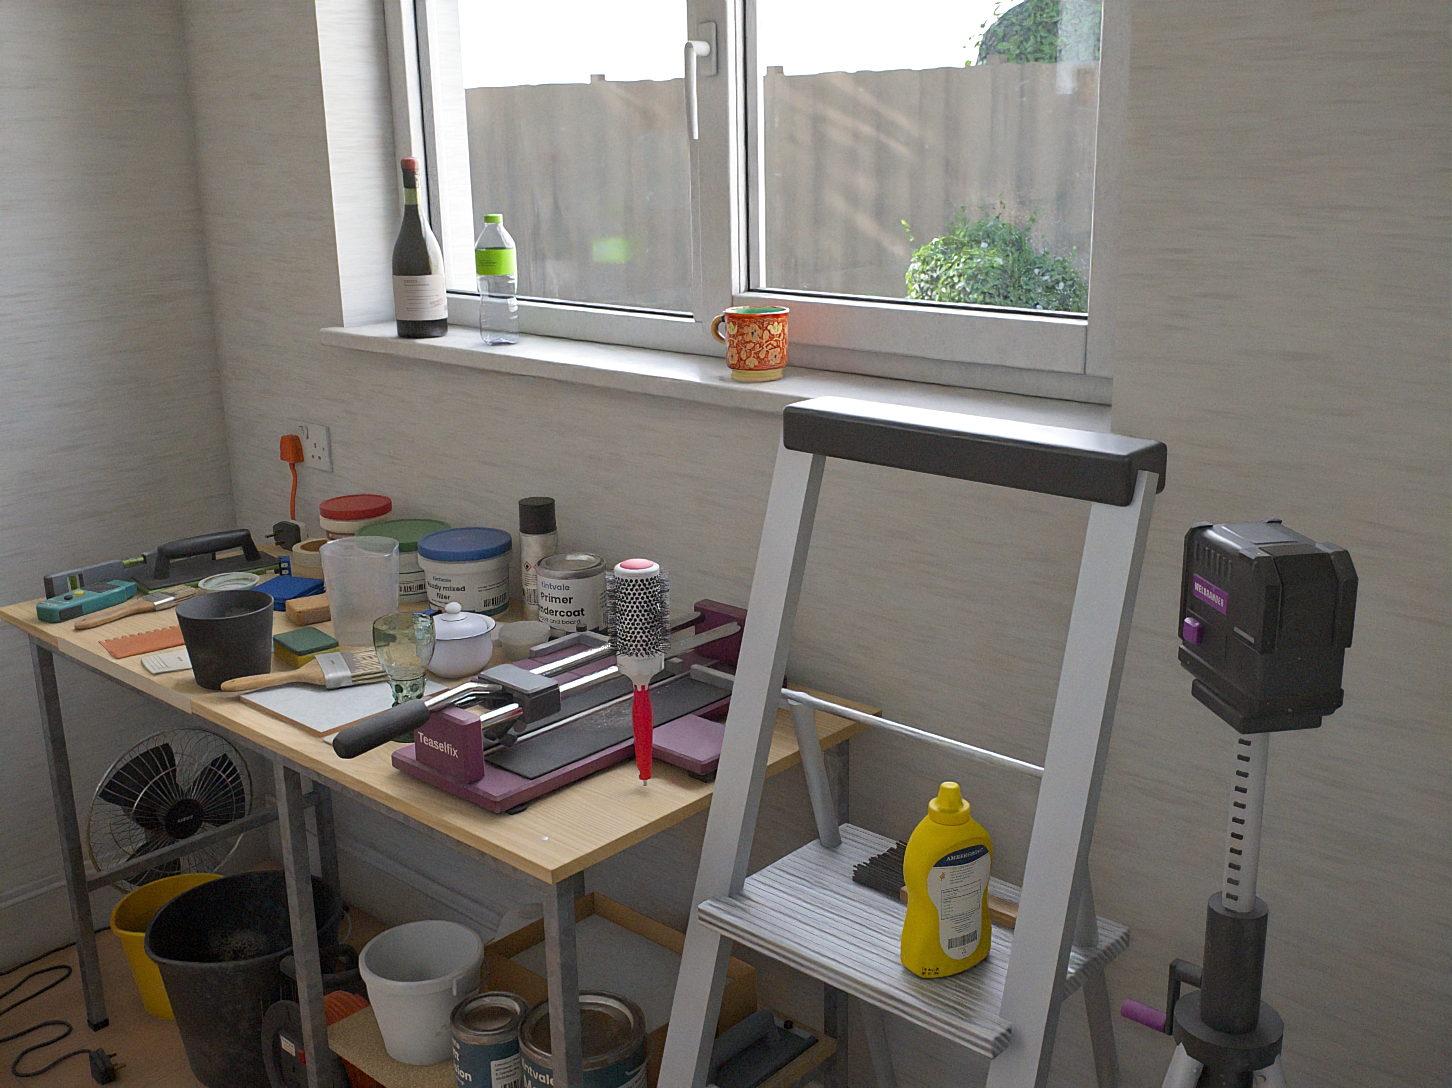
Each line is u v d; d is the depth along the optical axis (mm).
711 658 2068
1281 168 1491
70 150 2691
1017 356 1873
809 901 1621
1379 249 1445
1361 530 1516
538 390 2334
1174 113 1553
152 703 2996
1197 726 1688
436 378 2505
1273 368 1541
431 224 2689
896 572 1932
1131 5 1676
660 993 2094
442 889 2817
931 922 1451
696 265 2236
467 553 2278
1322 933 1640
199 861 3117
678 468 2162
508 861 1604
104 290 2781
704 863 1658
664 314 2344
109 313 2795
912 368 2012
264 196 2736
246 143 2738
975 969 1488
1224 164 1529
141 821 2872
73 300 2742
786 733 1888
